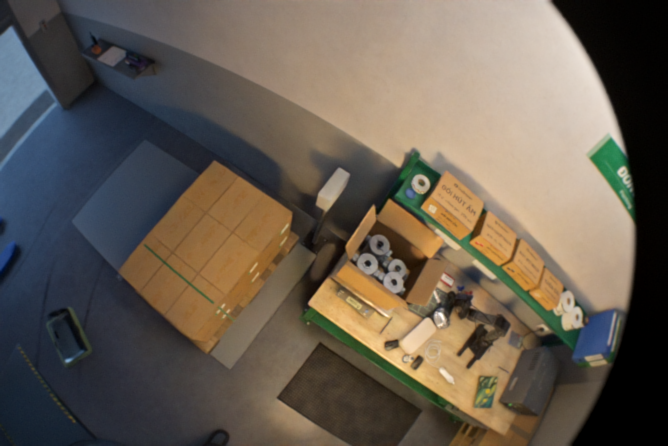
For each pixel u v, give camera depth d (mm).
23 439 2291
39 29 2546
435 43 1006
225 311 2417
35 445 2277
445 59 1036
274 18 1425
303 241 3062
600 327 1072
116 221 3108
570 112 739
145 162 3351
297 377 2663
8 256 2955
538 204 1191
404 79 1272
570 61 592
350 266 1607
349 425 2502
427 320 1930
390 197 1985
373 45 1225
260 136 2539
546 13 535
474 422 1882
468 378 1829
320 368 2685
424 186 1554
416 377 1859
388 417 2508
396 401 2555
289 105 1990
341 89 1593
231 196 2350
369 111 1594
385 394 2583
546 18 551
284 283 2849
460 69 1022
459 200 1417
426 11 908
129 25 2216
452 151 1406
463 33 877
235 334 2710
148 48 2386
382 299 1831
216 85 2301
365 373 2657
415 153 1561
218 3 1527
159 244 2239
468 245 1479
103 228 3093
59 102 3584
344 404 2570
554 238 1227
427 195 1571
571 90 672
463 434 2285
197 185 2384
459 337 1931
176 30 1964
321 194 2019
